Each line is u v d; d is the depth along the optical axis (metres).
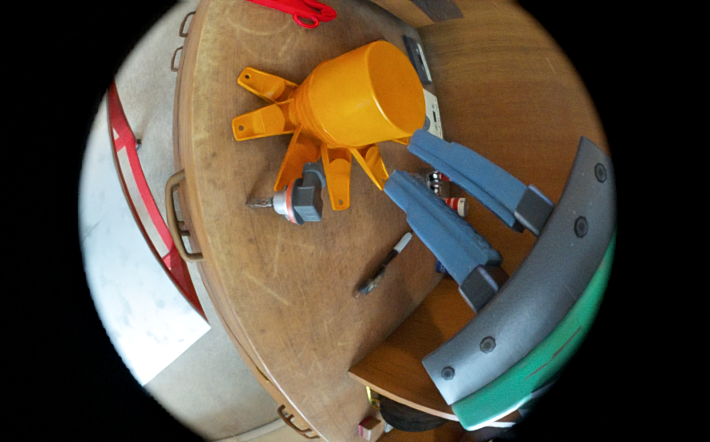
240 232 0.161
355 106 0.127
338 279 0.238
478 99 0.350
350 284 0.252
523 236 0.350
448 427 0.383
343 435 0.272
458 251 0.061
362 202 0.258
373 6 0.258
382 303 0.302
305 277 0.208
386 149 0.285
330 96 0.132
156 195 0.585
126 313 0.131
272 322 0.182
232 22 0.121
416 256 0.361
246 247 0.165
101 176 0.112
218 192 0.146
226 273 0.152
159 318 0.173
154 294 0.174
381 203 0.283
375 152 0.209
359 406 0.295
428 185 0.318
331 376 0.238
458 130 0.405
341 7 0.209
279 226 0.186
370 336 0.290
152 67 0.433
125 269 0.143
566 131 0.222
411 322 0.346
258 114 0.150
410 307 0.367
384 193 0.286
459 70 0.353
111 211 0.130
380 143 0.276
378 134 0.143
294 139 0.167
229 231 0.154
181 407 0.462
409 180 0.088
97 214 0.110
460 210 0.367
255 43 0.145
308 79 0.146
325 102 0.137
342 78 0.122
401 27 0.320
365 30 0.246
